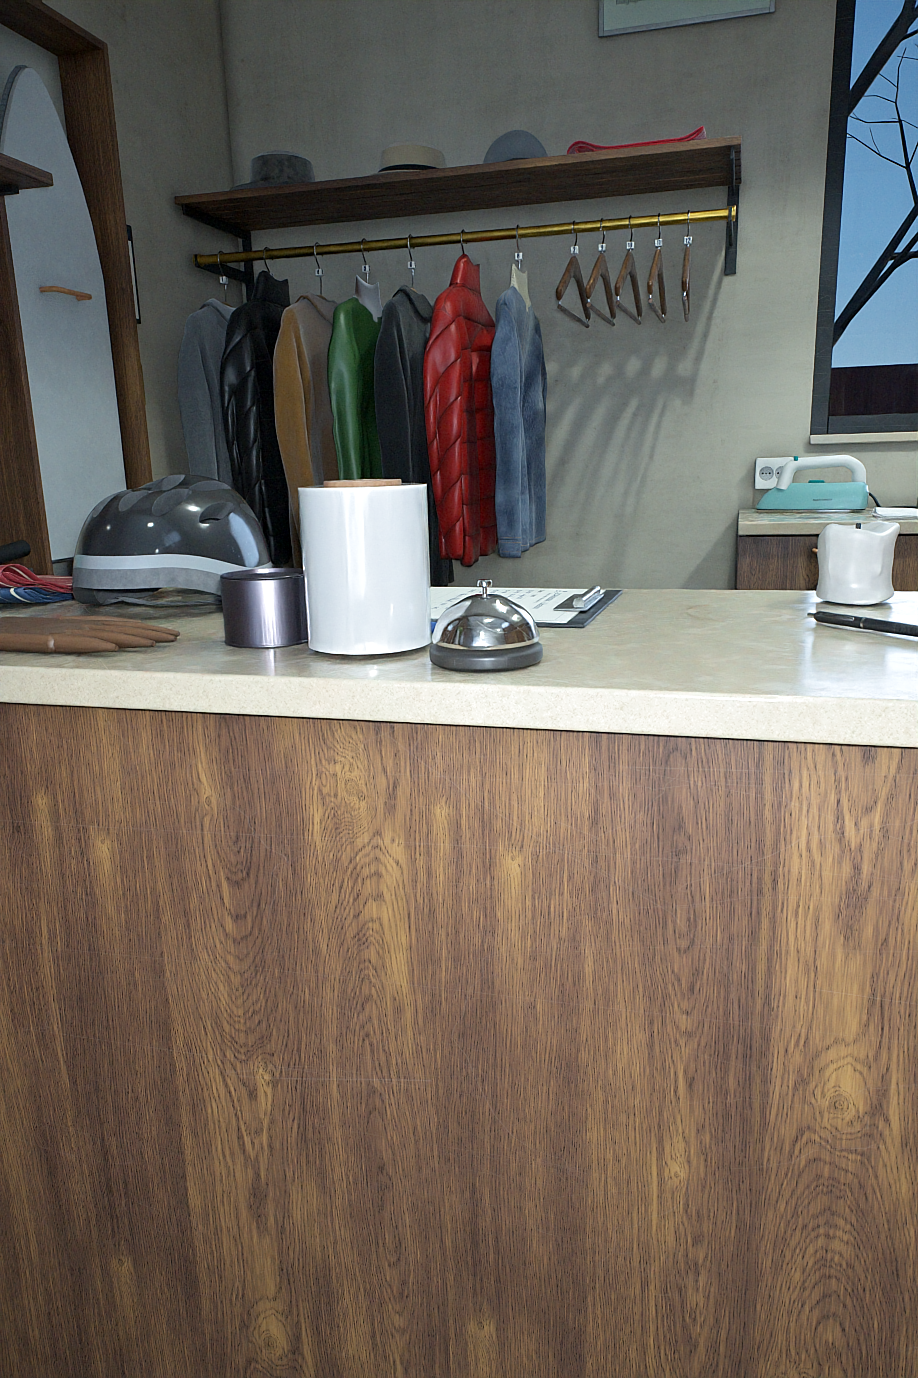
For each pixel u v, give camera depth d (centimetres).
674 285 271.6
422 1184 81.0
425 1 271.5
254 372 255.3
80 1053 87.6
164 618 97.8
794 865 66.3
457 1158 79.4
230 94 291.6
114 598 110.1
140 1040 85.4
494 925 73.5
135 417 235.0
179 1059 84.8
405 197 264.6
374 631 74.7
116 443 232.6
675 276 271.0
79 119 221.3
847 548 93.6
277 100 288.4
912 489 267.9
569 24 263.4
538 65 267.7
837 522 226.5
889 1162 69.6
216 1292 90.1
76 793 81.0
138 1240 91.2
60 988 86.5
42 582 108.8
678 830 67.9
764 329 268.2
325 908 77.2
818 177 256.4
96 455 225.6
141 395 233.9
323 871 76.4
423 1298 83.8
